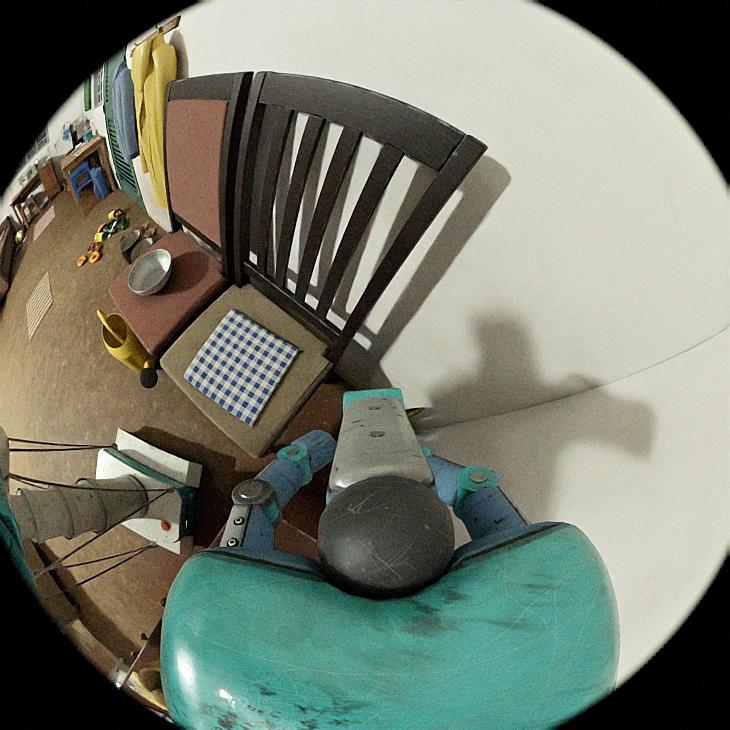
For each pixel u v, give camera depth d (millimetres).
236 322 666
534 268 330
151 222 1085
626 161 91
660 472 148
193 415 936
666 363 211
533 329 419
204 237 628
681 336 164
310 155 306
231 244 604
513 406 630
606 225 189
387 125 218
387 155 262
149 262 586
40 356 534
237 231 525
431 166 245
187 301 637
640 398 255
